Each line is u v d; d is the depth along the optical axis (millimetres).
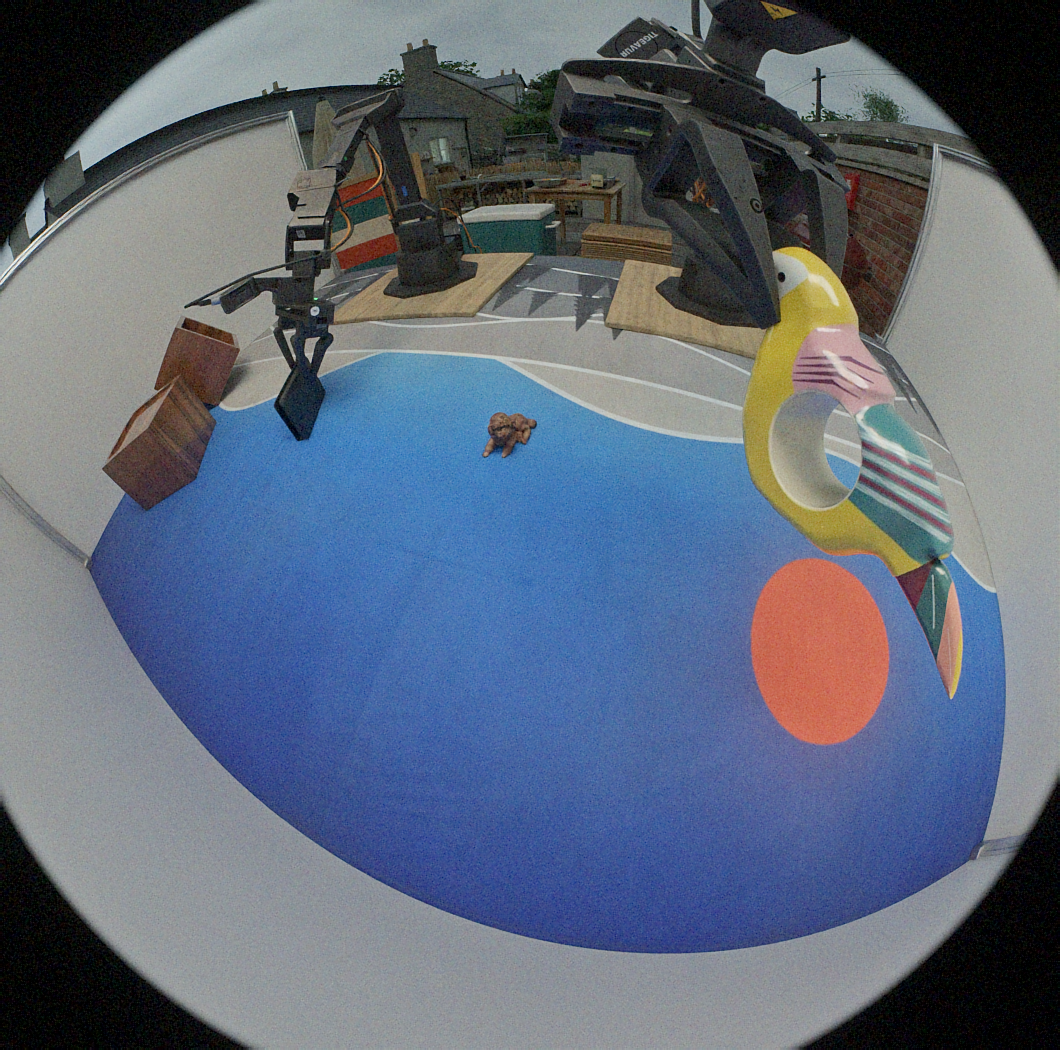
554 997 70
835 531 84
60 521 276
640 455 347
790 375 88
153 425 315
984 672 147
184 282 417
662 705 226
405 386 444
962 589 211
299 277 309
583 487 331
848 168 828
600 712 229
